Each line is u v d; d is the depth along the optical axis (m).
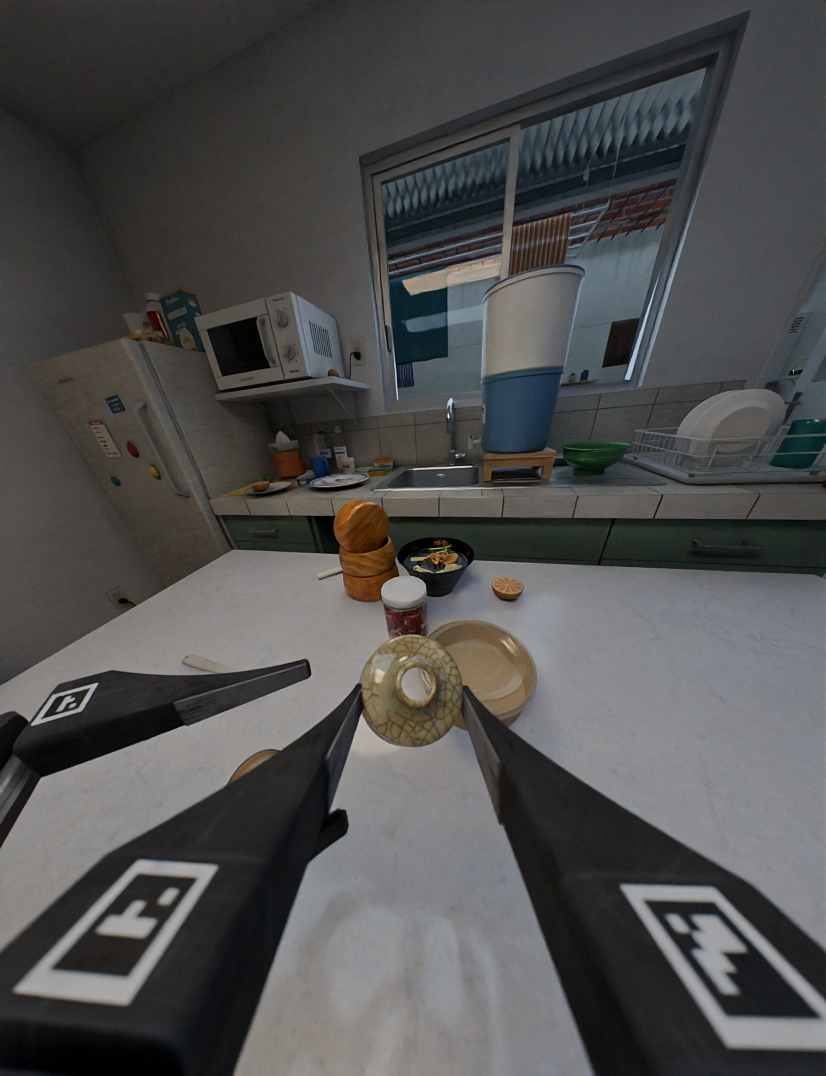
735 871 0.250
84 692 0.136
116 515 1.344
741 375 0.952
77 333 1.175
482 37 0.753
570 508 0.760
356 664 0.510
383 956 0.227
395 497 0.889
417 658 0.146
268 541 1.181
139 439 1.007
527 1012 0.199
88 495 1.240
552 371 0.768
